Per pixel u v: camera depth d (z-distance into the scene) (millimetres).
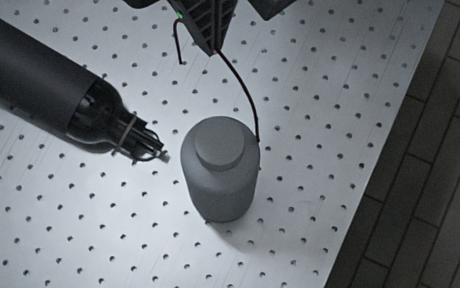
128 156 851
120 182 844
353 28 891
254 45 885
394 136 1677
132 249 826
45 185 842
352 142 857
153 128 859
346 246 1617
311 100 869
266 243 828
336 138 858
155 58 880
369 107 867
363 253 1615
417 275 1602
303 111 865
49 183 843
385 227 1627
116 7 896
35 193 840
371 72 877
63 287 815
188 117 863
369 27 891
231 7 520
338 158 852
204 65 878
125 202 838
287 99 869
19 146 853
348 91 871
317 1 899
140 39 886
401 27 891
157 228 831
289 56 882
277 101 868
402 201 1641
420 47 885
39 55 796
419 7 898
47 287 815
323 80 875
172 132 858
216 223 833
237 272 820
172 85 872
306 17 894
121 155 851
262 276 831
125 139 812
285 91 871
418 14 895
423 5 898
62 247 826
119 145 820
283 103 867
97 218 834
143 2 431
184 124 861
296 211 837
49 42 884
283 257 825
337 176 847
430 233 1624
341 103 868
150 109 865
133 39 886
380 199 1642
